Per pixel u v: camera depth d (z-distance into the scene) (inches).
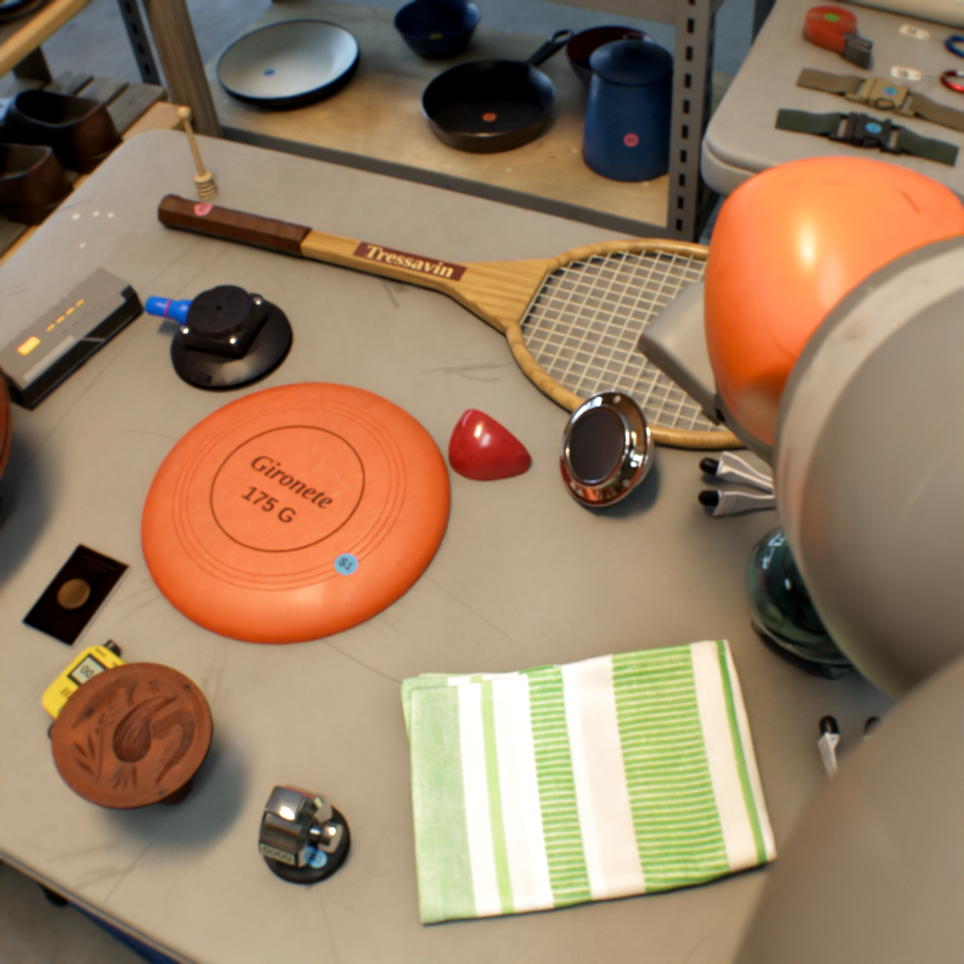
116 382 40.39
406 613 33.74
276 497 35.28
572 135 64.91
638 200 61.00
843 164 17.27
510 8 106.86
